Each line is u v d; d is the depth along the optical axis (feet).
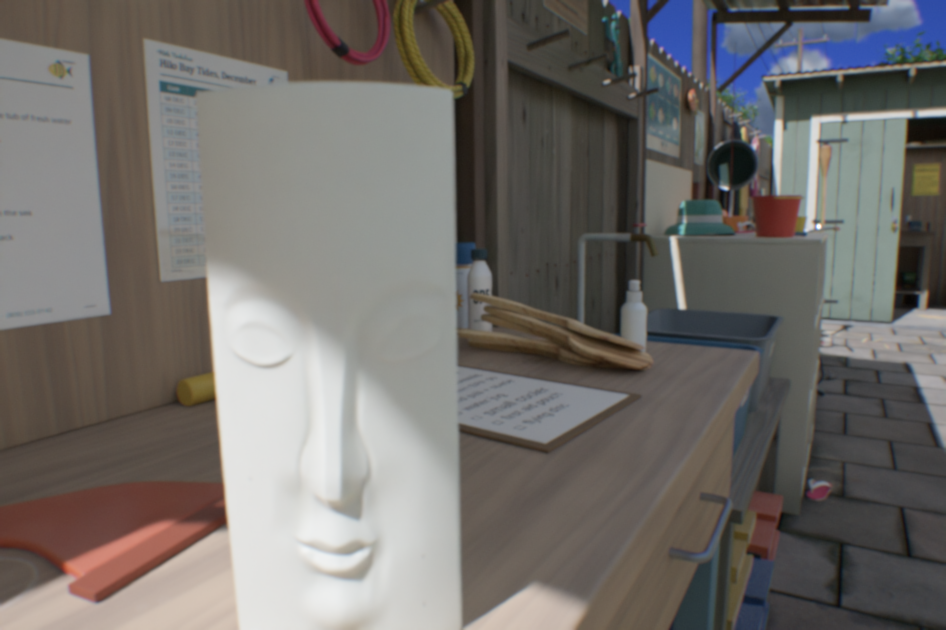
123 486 1.634
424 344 0.977
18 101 1.917
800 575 6.058
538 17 5.289
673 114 9.298
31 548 1.333
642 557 1.475
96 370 2.209
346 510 0.980
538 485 1.691
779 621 5.365
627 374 2.865
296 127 0.892
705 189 11.730
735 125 12.712
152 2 2.280
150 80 2.294
